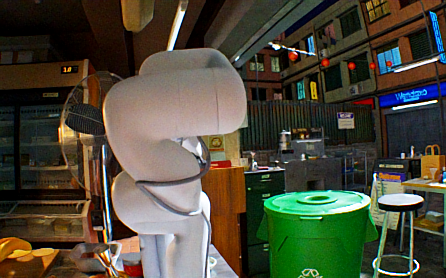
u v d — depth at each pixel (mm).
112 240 3178
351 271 1303
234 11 1627
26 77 1752
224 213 1522
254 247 2207
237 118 307
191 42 2890
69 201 1864
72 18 2151
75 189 1917
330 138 5998
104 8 1270
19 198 1706
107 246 626
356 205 1329
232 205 1541
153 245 672
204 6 2269
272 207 1512
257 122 5424
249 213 2215
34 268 644
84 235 1684
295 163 4768
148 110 282
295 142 5476
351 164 6032
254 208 2233
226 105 295
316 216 1267
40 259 709
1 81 1677
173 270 494
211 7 2029
